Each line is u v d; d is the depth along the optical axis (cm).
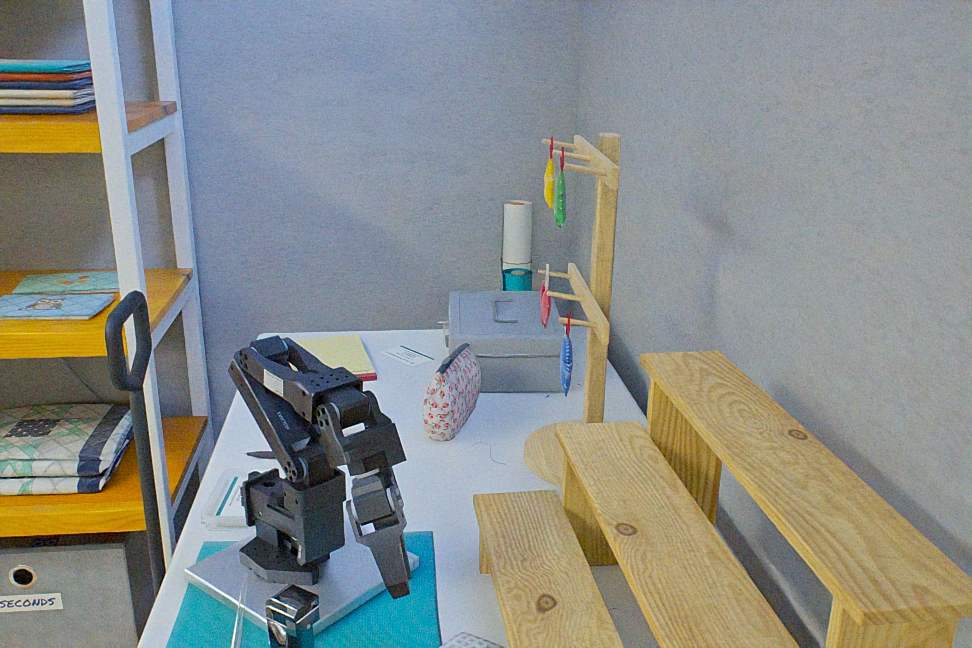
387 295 199.0
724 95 108.0
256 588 87.0
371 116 185.8
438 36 182.1
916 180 69.3
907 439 71.3
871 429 76.6
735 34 104.2
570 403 133.7
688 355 90.1
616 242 160.5
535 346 134.6
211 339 197.9
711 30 111.7
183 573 91.8
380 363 147.9
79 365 196.5
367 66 182.5
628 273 153.0
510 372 135.8
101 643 174.8
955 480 65.3
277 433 83.8
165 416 202.6
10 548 165.8
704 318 116.6
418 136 188.3
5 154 180.3
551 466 110.6
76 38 174.7
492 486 109.7
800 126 88.4
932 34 66.8
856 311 78.6
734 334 106.5
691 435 90.5
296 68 181.1
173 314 172.3
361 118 185.7
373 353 152.2
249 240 191.5
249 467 113.4
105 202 185.6
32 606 170.2
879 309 74.9
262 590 86.7
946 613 52.4
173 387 200.6
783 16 91.6
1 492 163.1
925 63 67.8
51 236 186.7
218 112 182.2
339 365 144.6
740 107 103.2
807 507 62.2
